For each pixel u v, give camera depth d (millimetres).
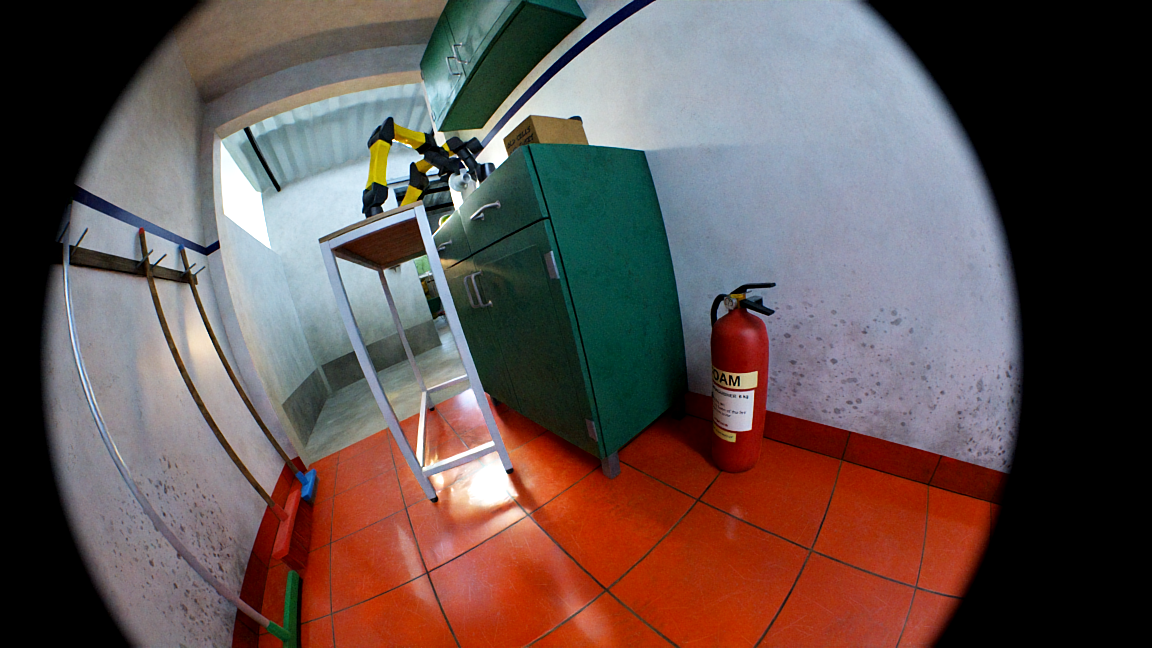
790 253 508
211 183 796
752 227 566
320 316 2895
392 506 949
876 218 280
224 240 989
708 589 419
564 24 566
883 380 368
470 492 944
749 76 349
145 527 191
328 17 587
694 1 285
